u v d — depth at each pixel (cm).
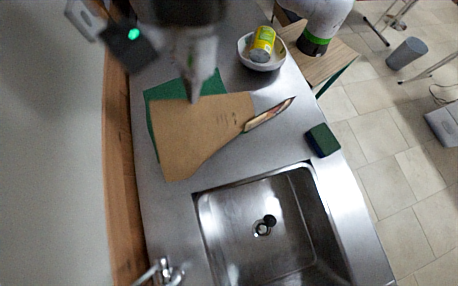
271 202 58.2
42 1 25.5
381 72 168.2
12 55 19.4
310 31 59.9
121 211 34.6
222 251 52.8
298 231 54.9
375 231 38.0
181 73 29.9
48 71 24.9
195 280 34.8
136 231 38.7
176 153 37.0
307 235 54.4
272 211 57.2
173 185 42.0
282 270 50.8
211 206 57.8
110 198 32.4
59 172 23.2
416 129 145.0
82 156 28.8
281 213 57.0
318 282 41.9
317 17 53.6
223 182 42.4
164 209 40.1
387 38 188.3
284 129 47.2
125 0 70.4
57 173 22.9
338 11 48.7
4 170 16.1
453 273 103.5
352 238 37.6
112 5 53.9
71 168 25.7
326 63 67.3
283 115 48.7
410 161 134.3
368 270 35.0
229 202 58.3
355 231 38.1
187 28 18.2
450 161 134.0
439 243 111.2
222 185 42.2
